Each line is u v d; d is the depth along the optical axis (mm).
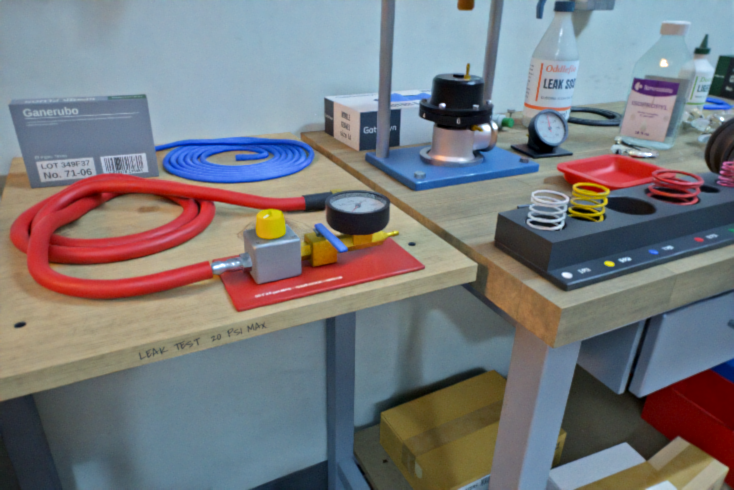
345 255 492
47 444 886
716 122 961
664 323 577
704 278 510
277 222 431
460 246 538
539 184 694
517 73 1072
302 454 1240
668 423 1231
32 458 846
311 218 576
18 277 449
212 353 1017
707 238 536
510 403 561
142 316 402
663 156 824
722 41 1313
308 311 426
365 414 1282
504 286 487
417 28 934
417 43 946
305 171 718
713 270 511
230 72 824
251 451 1165
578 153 829
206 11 775
